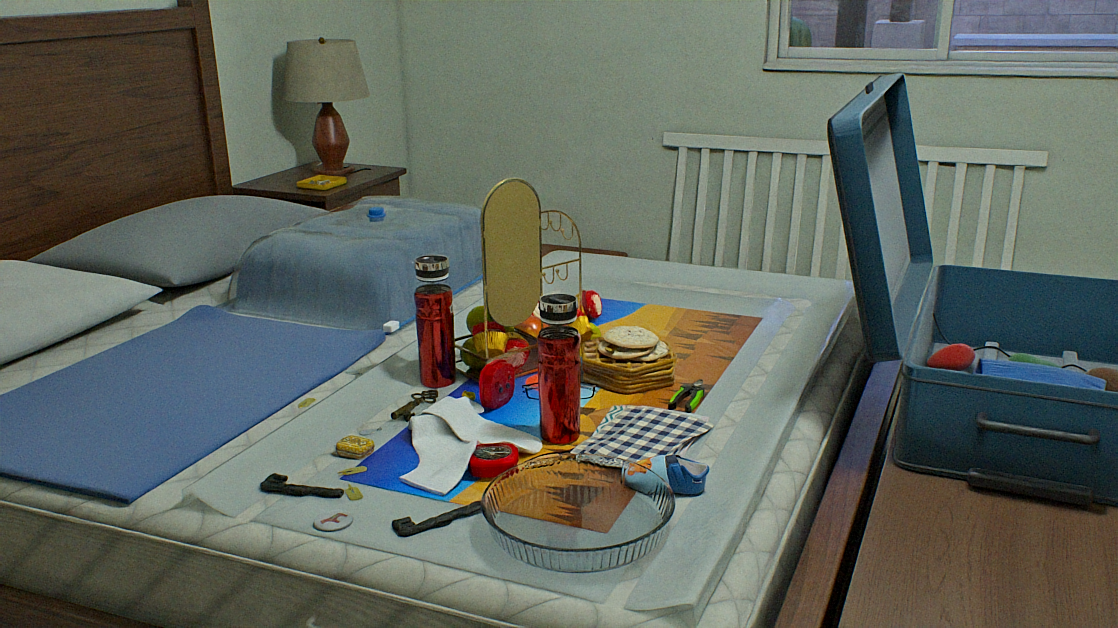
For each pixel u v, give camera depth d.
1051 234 3.580
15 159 2.654
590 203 4.211
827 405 1.947
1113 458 1.660
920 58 3.624
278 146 3.684
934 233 3.726
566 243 4.309
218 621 1.569
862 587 1.474
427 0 4.220
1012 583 1.484
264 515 1.565
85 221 2.869
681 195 3.979
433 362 1.985
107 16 2.840
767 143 3.830
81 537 1.634
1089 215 3.518
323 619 1.483
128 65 2.945
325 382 2.042
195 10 3.128
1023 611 1.423
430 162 4.445
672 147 4.005
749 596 1.390
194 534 1.551
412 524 1.516
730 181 3.905
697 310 2.411
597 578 1.396
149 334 2.297
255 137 3.568
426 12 4.238
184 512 1.581
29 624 1.677
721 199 3.922
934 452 1.768
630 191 4.128
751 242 3.998
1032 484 1.689
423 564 1.434
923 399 1.747
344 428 1.844
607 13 3.945
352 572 1.450
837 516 1.704
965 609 1.426
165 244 2.581
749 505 1.574
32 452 1.761
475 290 2.583
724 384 2.009
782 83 3.772
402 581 1.422
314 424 1.861
